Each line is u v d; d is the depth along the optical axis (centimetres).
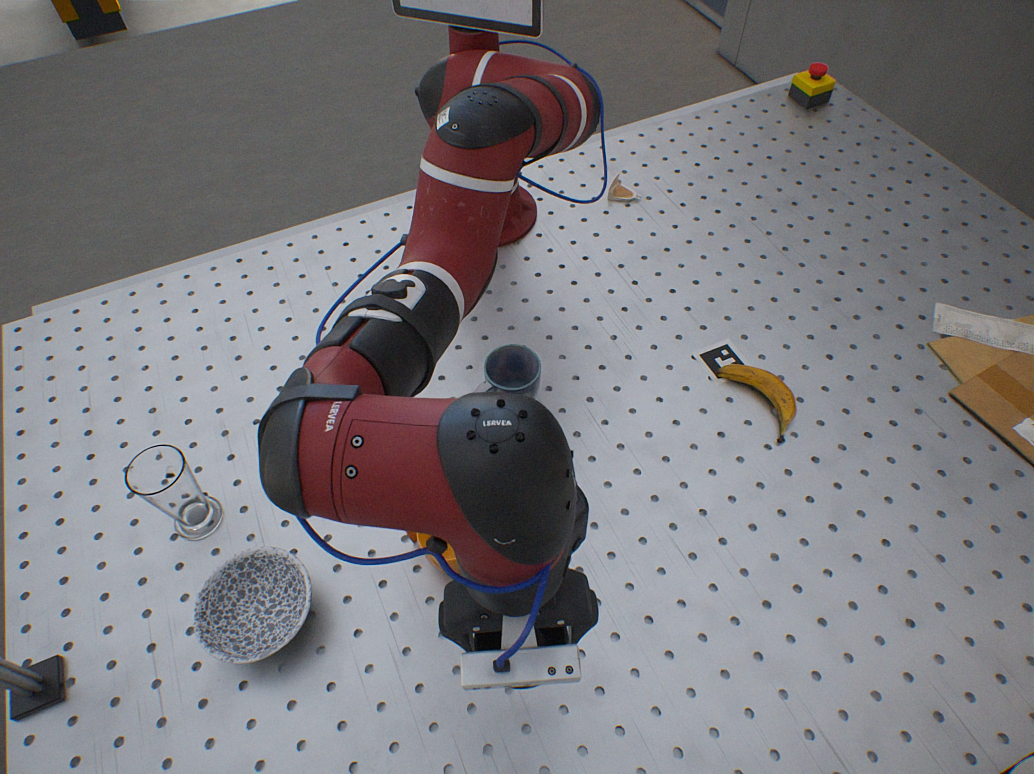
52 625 93.3
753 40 307.3
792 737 82.5
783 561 95.6
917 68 238.9
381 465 40.1
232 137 302.7
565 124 86.0
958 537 97.0
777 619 90.9
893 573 94.1
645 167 149.7
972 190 141.8
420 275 65.3
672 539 98.1
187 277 134.2
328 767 82.1
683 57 331.7
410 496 40.0
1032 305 122.5
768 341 119.4
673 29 348.2
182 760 83.0
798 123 157.8
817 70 156.5
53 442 111.2
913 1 231.8
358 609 93.4
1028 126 211.5
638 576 95.0
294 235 139.7
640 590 93.8
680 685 86.4
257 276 132.9
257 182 282.8
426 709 85.6
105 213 273.7
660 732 83.3
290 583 94.3
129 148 300.0
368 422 41.2
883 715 83.6
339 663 89.2
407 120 306.6
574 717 84.5
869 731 82.6
